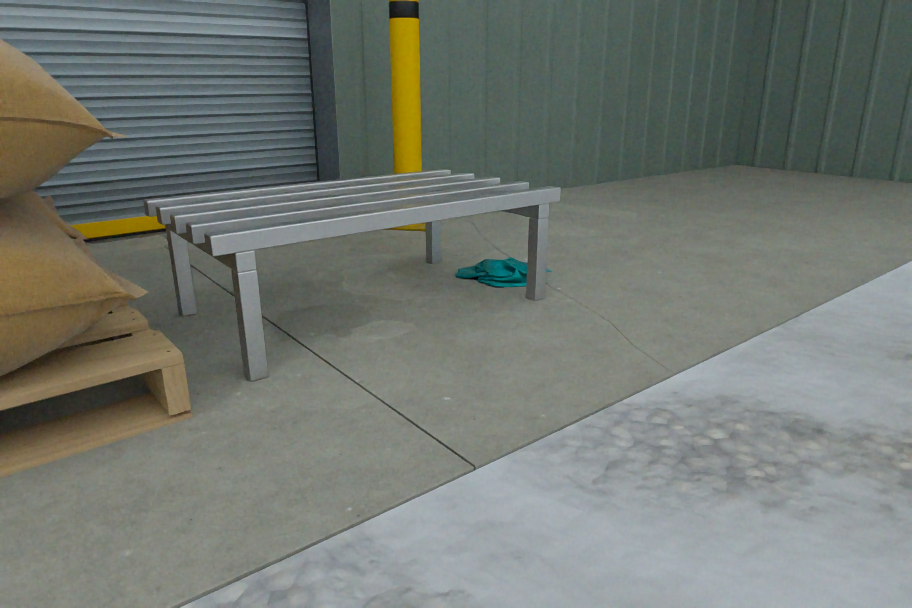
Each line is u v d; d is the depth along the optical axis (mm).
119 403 1102
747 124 4557
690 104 4112
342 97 2584
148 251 2207
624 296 1715
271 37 2568
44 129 846
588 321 1533
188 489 891
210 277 1898
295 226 1194
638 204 3070
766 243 2299
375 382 1218
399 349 1371
